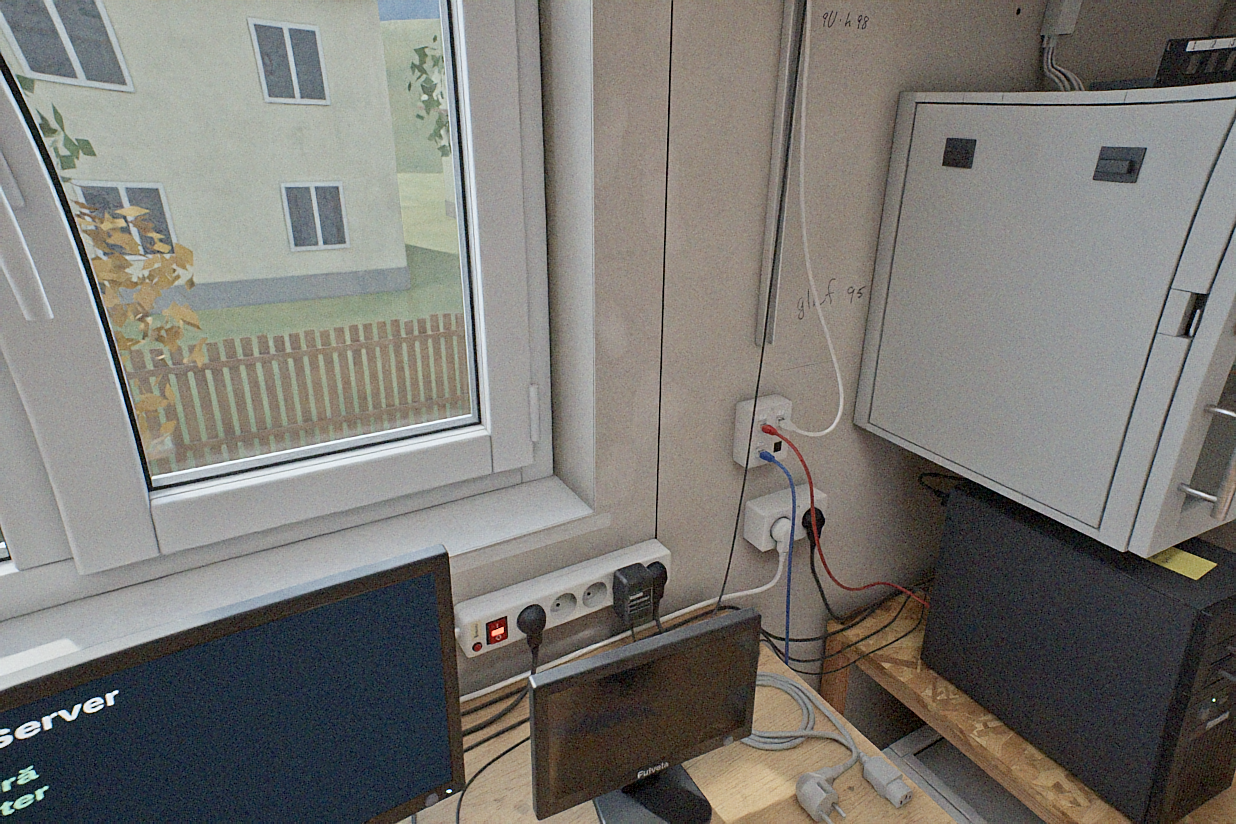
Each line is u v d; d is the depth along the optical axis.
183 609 0.838
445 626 0.702
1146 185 0.845
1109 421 0.918
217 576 0.891
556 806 0.780
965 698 1.232
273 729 0.644
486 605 0.956
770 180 1.005
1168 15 1.341
